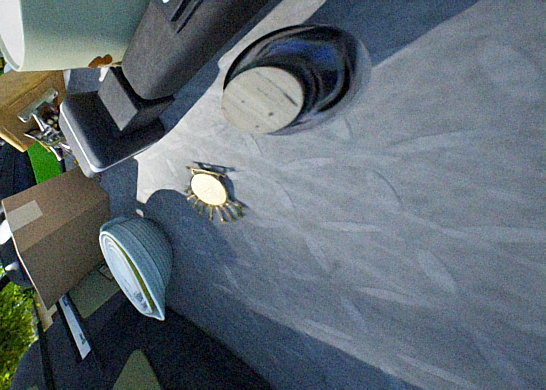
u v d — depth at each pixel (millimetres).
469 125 70
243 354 206
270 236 141
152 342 253
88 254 378
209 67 136
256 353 191
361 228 101
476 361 86
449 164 75
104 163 135
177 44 81
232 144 141
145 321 290
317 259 122
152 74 97
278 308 155
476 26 63
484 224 74
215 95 140
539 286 69
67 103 144
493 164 69
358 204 99
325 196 109
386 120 84
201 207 181
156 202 243
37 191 357
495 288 76
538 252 67
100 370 244
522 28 58
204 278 217
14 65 116
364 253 103
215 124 147
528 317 73
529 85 60
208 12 69
